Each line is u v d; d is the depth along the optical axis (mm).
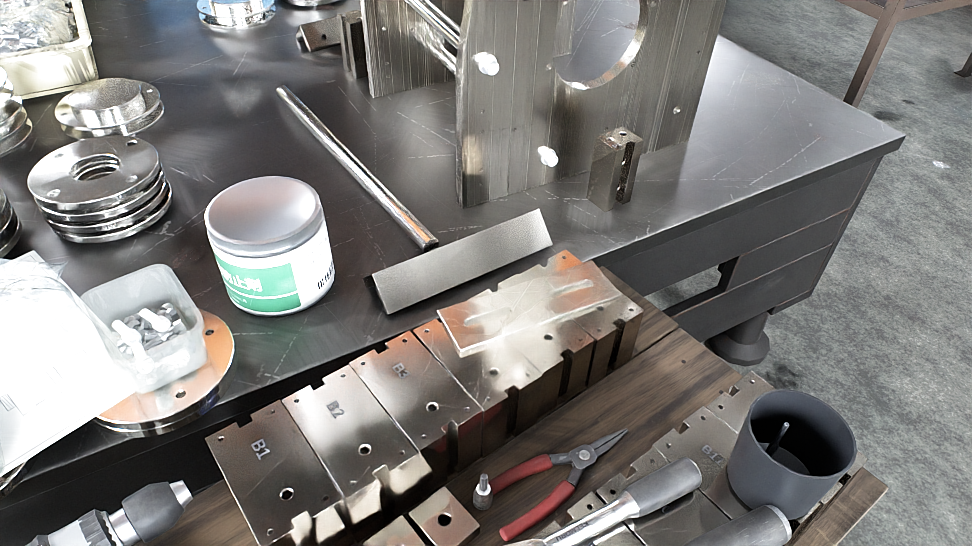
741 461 544
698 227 1004
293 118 1161
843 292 1765
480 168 958
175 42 1369
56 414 678
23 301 792
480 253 869
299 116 1136
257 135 1119
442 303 842
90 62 1212
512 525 622
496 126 914
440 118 1172
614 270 984
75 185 883
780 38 2927
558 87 922
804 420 565
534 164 996
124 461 724
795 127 1175
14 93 1101
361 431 605
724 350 1578
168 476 775
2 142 1075
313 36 1340
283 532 535
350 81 1264
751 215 1090
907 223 1987
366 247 917
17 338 750
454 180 1037
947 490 1350
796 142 1139
